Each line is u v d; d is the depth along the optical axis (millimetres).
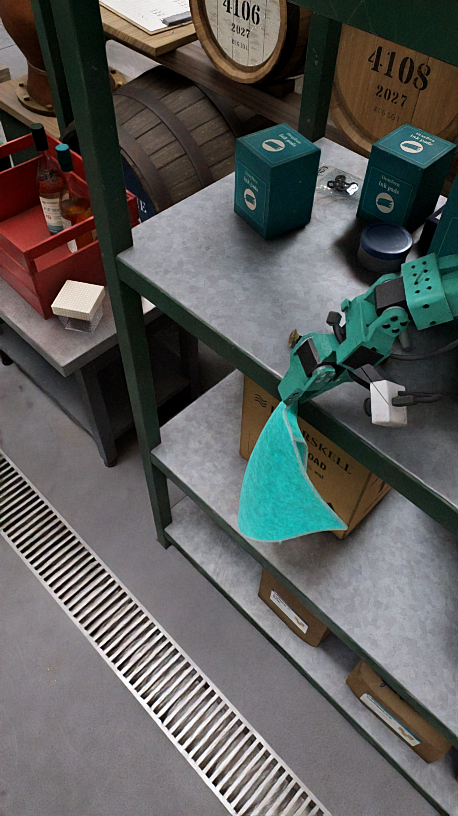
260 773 1276
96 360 1386
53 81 1786
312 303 729
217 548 1458
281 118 1429
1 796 1242
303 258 781
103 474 1714
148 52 1532
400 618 990
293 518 728
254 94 1447
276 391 676
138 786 1257
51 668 1394
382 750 1207
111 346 1367
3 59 3302
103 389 1727
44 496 1667
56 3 553
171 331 2066
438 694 921
